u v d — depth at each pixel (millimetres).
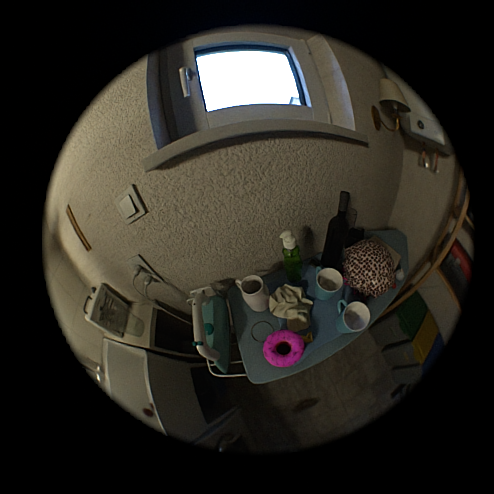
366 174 357
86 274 192
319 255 506
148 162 150
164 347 686
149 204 229
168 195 238
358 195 414
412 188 373
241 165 254
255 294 305
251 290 411
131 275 318
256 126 177
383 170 365
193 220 297
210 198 279
